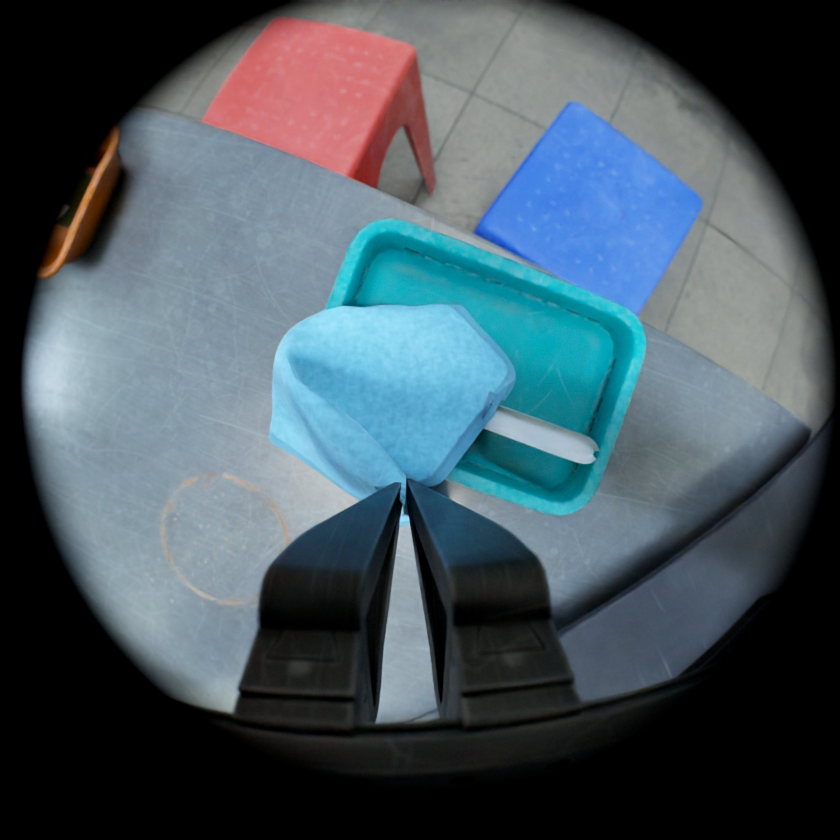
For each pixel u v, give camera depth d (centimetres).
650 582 21.2
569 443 19.0
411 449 20.3
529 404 23.3
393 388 20.9
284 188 22.8
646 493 23.9
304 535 8.1
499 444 23.3
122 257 22.7
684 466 23.9
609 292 49.9
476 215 94.6
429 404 20.9
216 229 22.8
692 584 21.3
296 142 48.4
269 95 48.1
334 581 6.3
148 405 22.9
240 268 22.9
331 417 15.5
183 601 23.3
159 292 22.8
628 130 95.0
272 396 23.1
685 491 23.9
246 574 23.4
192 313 22.9
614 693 21.4
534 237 49.4
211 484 23.2
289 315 23.0
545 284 20.3
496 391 20.5
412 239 20.3
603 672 21.3
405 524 23.0
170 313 22.8
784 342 97.6
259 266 22.9
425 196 94.2
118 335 22.8
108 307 22.7
